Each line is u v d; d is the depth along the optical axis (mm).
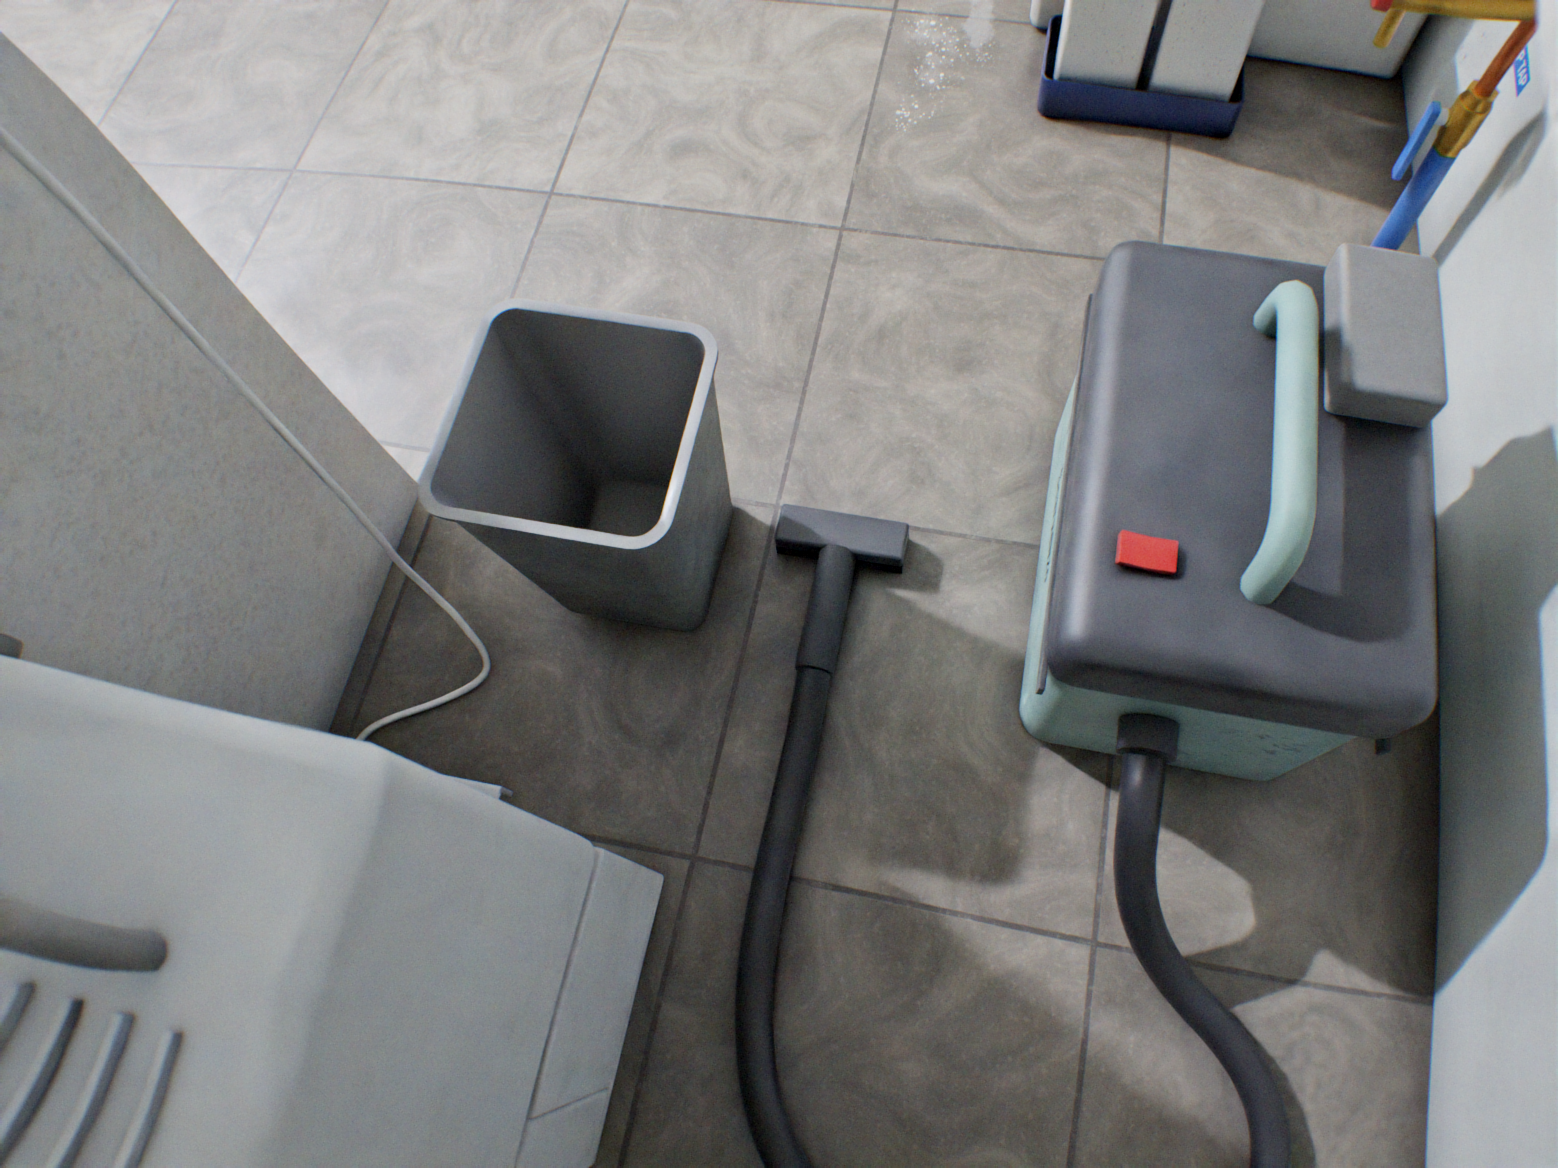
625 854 801
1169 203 1007
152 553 623
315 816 318
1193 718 666
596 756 832
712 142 1074
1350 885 758
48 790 327
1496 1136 610
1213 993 737
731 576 885
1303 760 709
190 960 303
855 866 786
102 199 531
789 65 1110
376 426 967
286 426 736
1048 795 797
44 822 323
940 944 761
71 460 544
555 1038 553
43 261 502
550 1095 559
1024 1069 726
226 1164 281
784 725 831
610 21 1156
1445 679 802
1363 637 579
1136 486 624
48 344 515
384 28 1184
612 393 787
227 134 1137
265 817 319
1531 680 673
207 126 1146
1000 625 853
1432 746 792
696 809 810
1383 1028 718
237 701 730
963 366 951
